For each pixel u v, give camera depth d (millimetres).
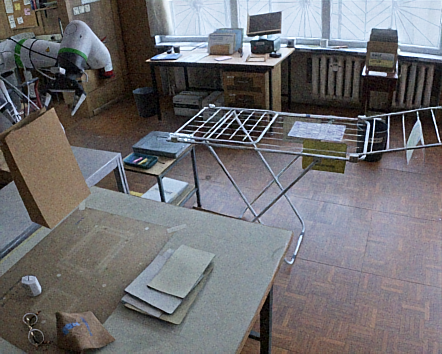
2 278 1117
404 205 2494
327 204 2597
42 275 1126
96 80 4516
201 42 4468
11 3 5366
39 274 1131
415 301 1773
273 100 3732
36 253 1223
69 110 4880
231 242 1215
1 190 1595
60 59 1157
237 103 3650
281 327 1748
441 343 1529
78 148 1917
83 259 1187
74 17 3980
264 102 3517
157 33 4408
